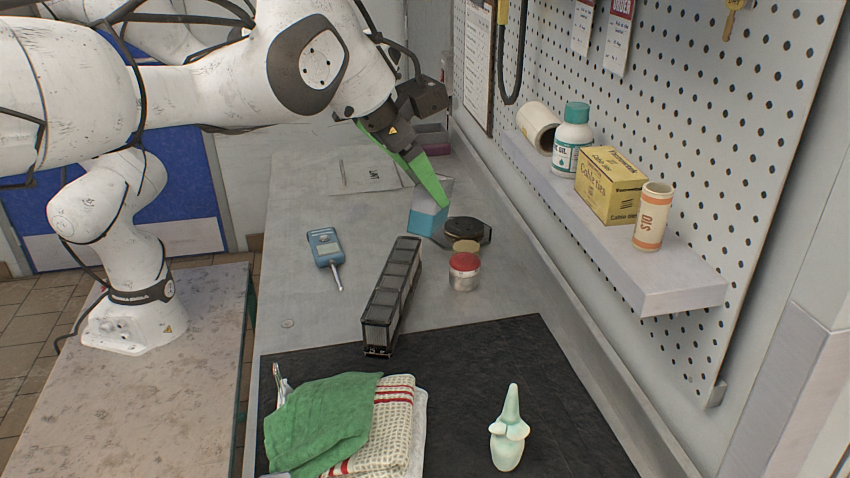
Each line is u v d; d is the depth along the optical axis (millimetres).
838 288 468
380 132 716
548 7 926
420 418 801
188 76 597
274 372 808
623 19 685
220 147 2594
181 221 2735
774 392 550
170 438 994
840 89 446
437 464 768
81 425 1018
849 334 484
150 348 1189
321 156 1686
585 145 750
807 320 501
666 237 643
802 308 508
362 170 1587
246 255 2864
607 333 899
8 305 2515
